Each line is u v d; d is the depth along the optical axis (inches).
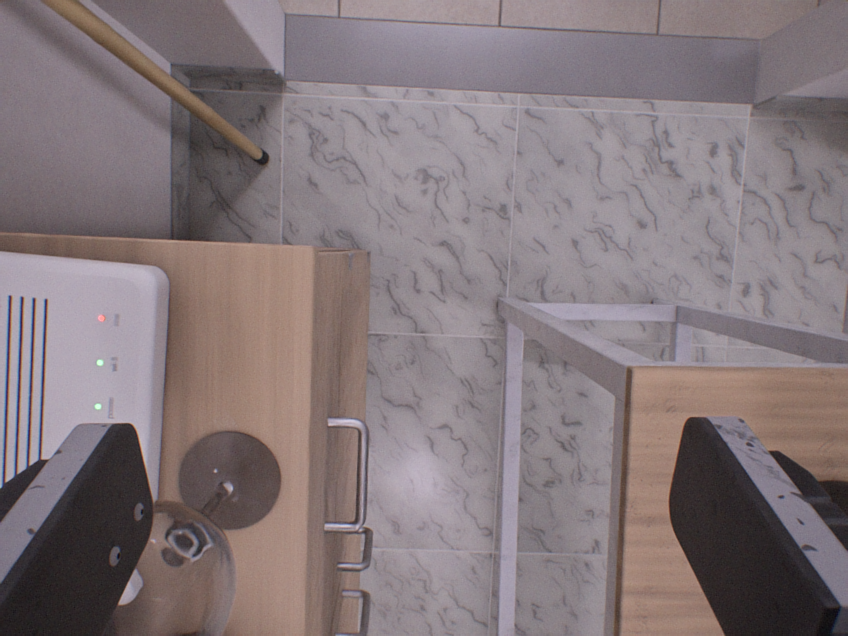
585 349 26.29
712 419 3.89
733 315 39.09
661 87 50.22
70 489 3.33
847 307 52.59
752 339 36.67
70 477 3.41
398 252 51.00
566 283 51.68
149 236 43.14
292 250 17.66
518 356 46.80
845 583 2.82
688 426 4.03
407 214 50.70
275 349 17.94
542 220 51.07
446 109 49.91
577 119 50.29
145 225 42.41
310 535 19.22
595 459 53.36
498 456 53.11
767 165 51.13
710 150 50.87
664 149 50.75
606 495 53.73
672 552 21.58
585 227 51.23
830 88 44.99
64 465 3.50
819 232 51.85
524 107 50.10
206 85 49.18
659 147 50.72
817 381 21.09
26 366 16.39
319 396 20.36
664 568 21.64
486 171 50.52
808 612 2.83
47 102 30.51
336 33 49.05
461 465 53.07
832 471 21.44
